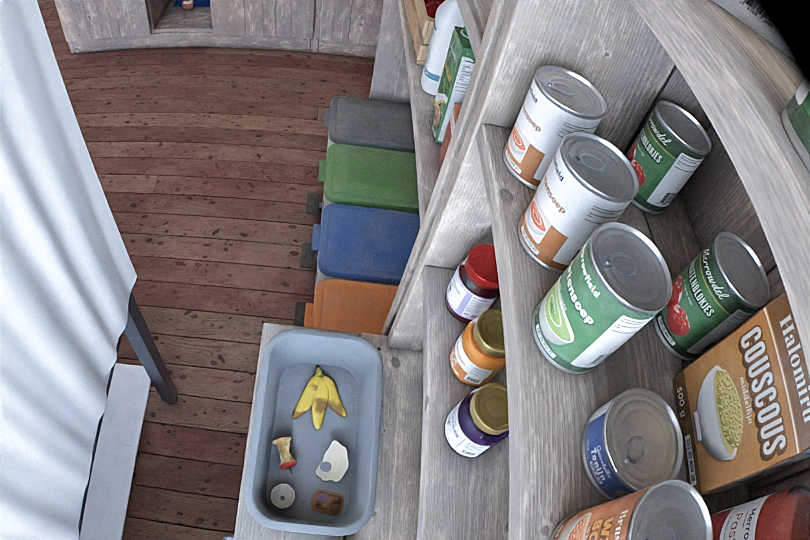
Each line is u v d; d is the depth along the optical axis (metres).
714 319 0.335
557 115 0.387
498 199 0.467
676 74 0.375
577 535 0.297
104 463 1.627
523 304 0.418
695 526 0.234
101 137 2.555
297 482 0.940
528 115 0.419
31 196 0.700
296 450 0.964
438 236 0.714
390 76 1.744
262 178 2.404
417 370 1.033
